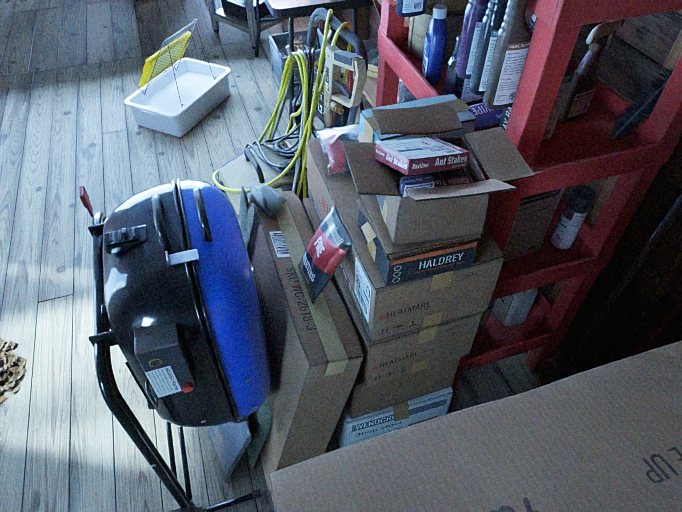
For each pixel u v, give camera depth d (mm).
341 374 1238
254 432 1646
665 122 1163
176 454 1765
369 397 1448
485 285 1194
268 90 3379
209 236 1098
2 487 1690
